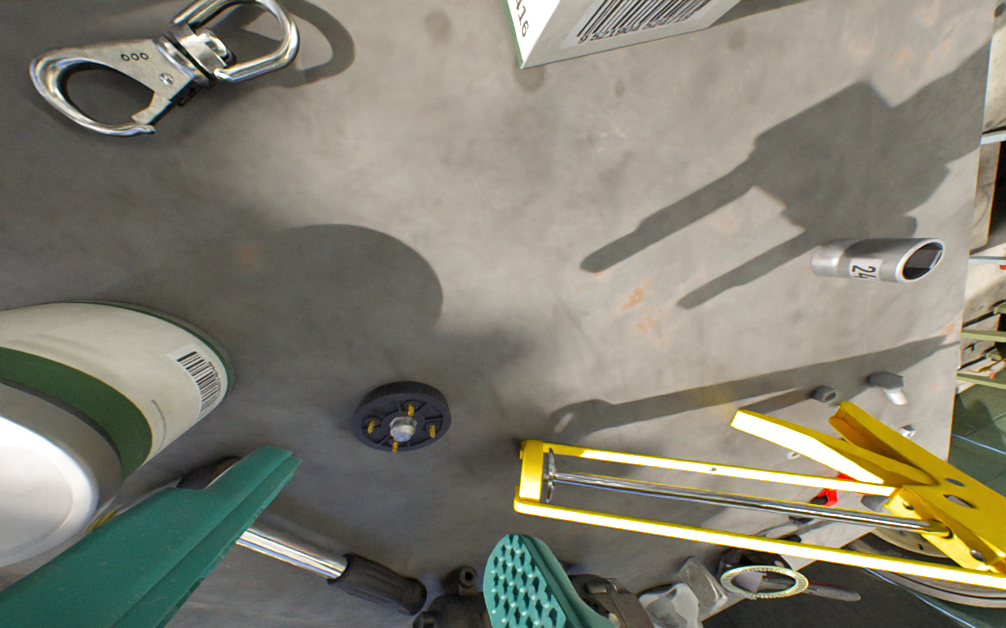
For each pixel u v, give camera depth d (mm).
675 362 232
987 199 1375
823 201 196
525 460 187
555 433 237
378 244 149
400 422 168
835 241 208
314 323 159
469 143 139
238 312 149
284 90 117
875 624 889
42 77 95
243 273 142
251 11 107
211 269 138
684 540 373
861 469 215
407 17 116
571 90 138
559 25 107
